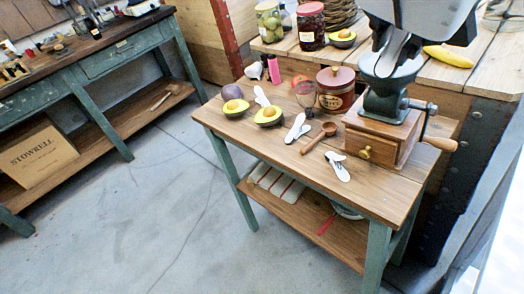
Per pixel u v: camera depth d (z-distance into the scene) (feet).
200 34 7.281
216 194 5.334
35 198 5.519
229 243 4.503
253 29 7.045
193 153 6.407
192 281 4.176
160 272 4.402
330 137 2.261
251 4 6.720
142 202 5.623
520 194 1.692
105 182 6.354
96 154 6.148
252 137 2.486
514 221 1.587
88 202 5.987
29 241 5.536
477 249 2.740
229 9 6.302
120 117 7.157
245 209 4.094
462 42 0.788
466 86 1.977
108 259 4.802
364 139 1.872
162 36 6.243
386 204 1.716
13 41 5.808
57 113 6.942
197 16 6.863
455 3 0.643
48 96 5.052
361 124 1.844
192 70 7.084
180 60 8.924
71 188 6.474
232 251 4.388
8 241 5.668
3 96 4.513
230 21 6.424
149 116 6.857
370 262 2.267
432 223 3.086
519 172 1.798
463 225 3.887
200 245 4.596
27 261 5.174
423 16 0.734
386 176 1.865
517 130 4.855
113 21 6.268
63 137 5.845
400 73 1.514
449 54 2.154
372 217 1.742
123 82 7.855
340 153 2.109
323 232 2.700
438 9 0.684
